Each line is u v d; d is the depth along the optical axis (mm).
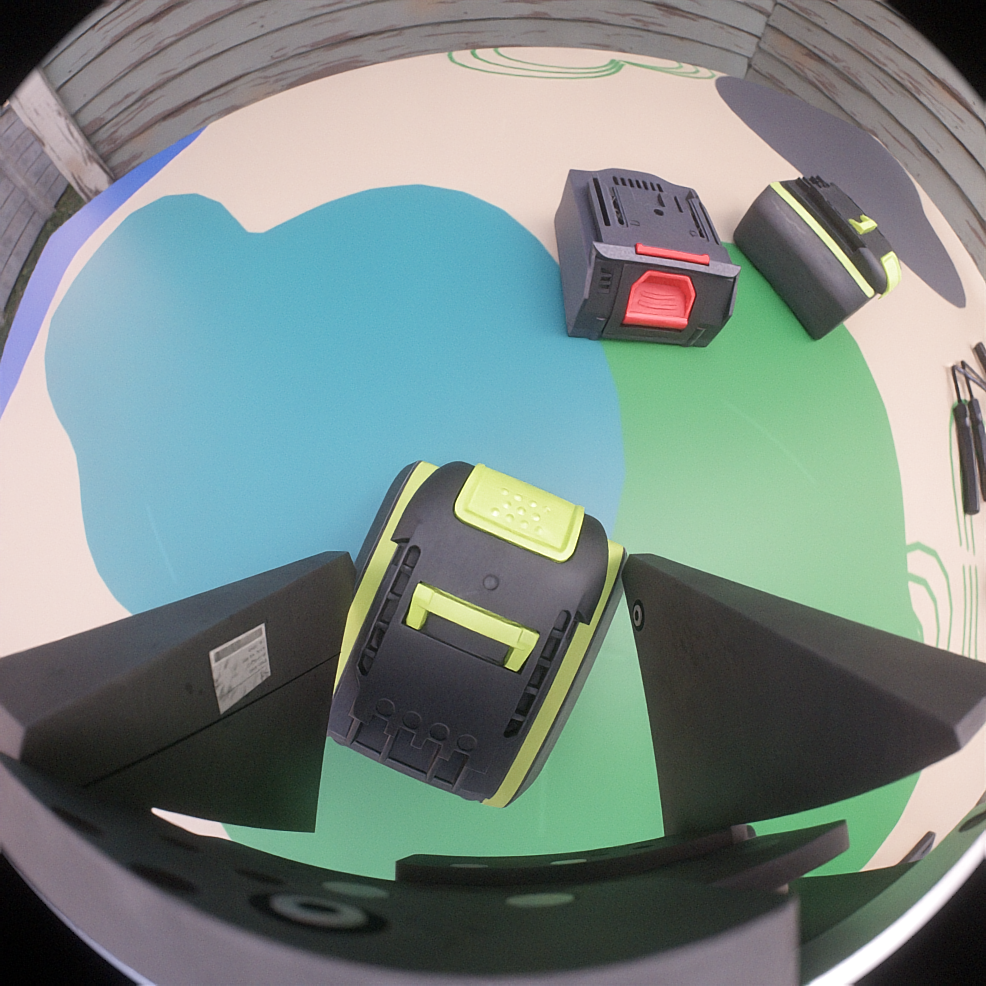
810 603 159
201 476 170
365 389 180
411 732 94
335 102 250
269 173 223
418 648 90
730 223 213
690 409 180
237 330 188
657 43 539
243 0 249
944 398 191
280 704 60
